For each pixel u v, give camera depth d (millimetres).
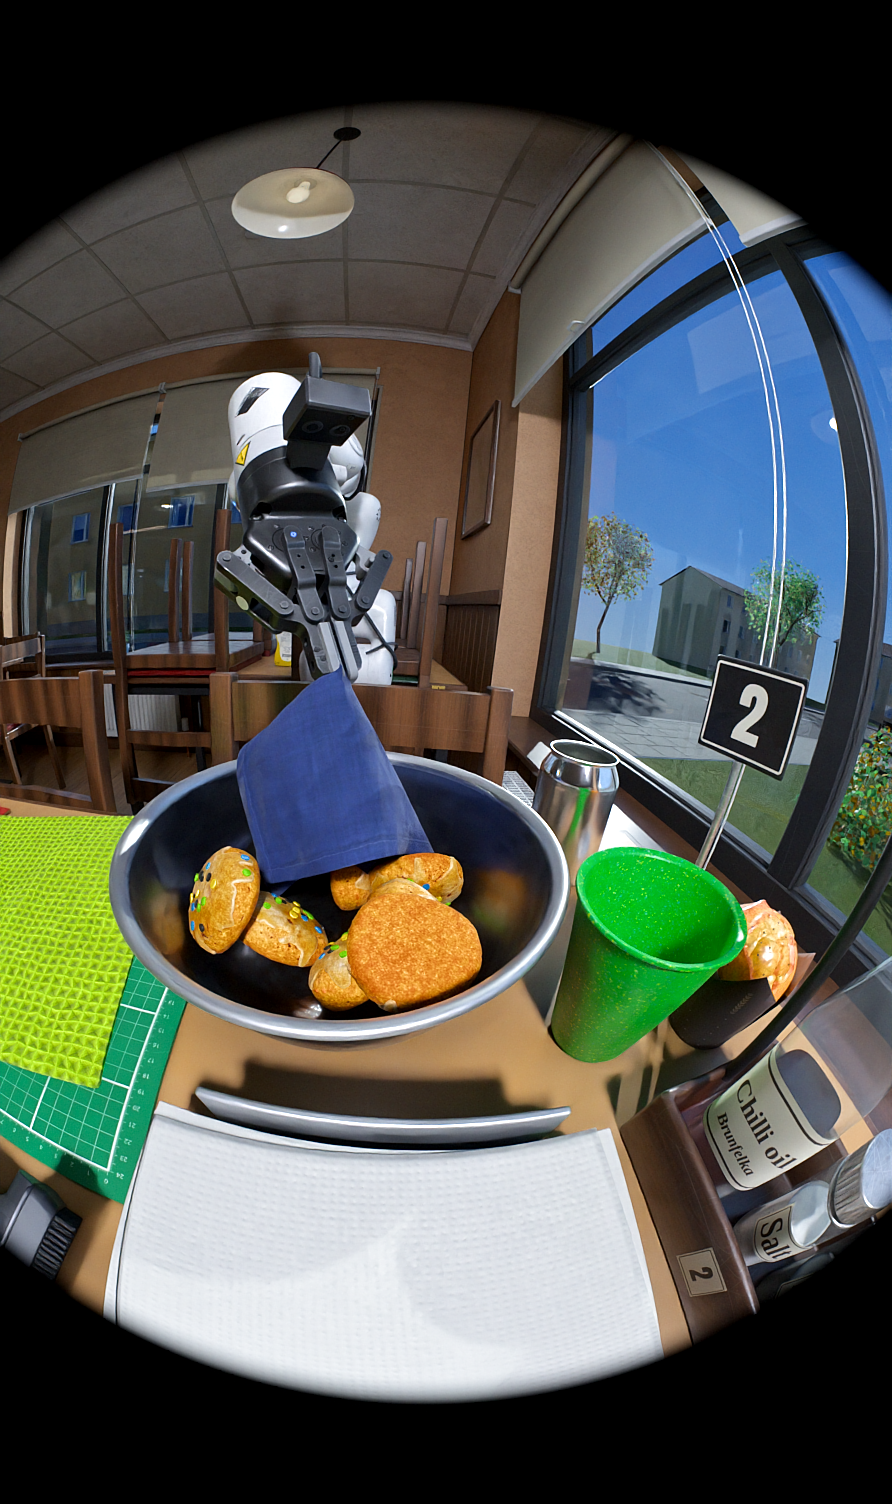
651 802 779
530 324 795
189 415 1534
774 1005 131
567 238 411
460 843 282
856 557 278
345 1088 143
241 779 225
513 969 123
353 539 249
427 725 498
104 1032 127
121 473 1573
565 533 1190
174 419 1520
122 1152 73
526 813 239
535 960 128
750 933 143
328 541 228
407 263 892
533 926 166
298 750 210
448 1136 91
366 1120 88
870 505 223
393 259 860
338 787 206
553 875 183
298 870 210
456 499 2023
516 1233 55
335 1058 158
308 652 225
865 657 296
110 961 171
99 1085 99
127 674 979
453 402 1785
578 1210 60
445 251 793
